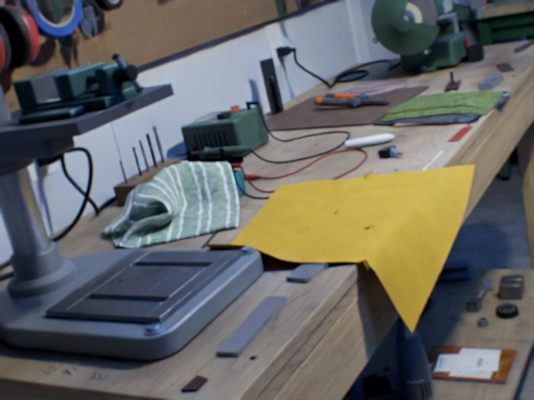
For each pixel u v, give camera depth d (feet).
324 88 6.940
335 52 7.752
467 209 4.310
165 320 2.620
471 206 4.381
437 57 6.548
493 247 10.055
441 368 6.193
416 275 3.229
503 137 5.094
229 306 2.852
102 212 4.506
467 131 4.463
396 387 5.869
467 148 4.330
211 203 3.980
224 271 2.941
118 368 2.563
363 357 3.012
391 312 3.279
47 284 3.119
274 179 4.387
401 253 3.209
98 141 4.747
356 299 2.975
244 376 2.337
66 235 4.210
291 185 4.154
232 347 2.499
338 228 3.367
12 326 2.865
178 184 4.057
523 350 6.233
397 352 5.789
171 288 2.820
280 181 4.320
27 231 3.112
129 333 2.585
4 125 2.790
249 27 6.337
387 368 5.864
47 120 2.630
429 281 3.281
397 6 6.217
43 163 4.261
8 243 4.114
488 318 6.855
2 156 2.978
